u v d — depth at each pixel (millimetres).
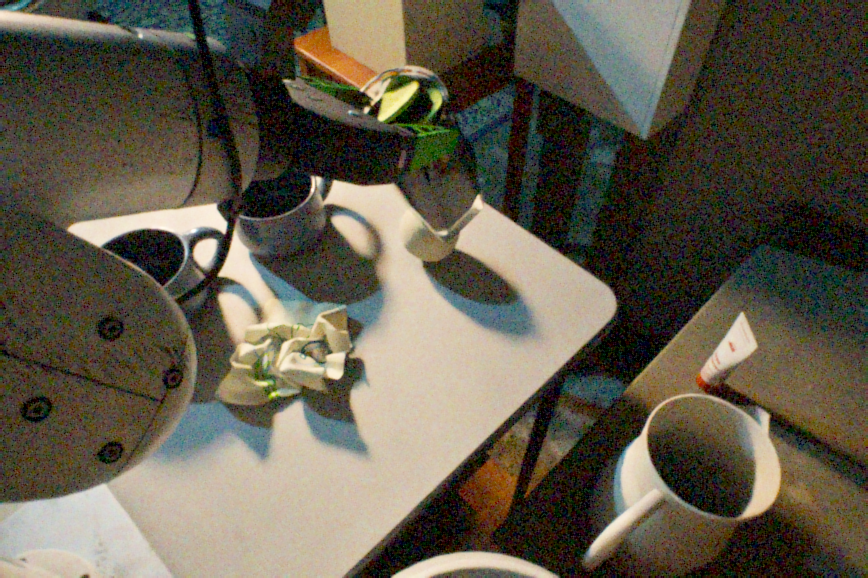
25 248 135
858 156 831
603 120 2059
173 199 226
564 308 576
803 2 774
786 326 771
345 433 493
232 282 607
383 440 488
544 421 733
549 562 586
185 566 426
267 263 623
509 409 505
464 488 1188
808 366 730
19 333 133
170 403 170
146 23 2606
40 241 139
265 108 247
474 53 973
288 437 491
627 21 732
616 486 516
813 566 579
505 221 659
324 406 510
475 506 1163
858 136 816
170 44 213
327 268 617
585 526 609
